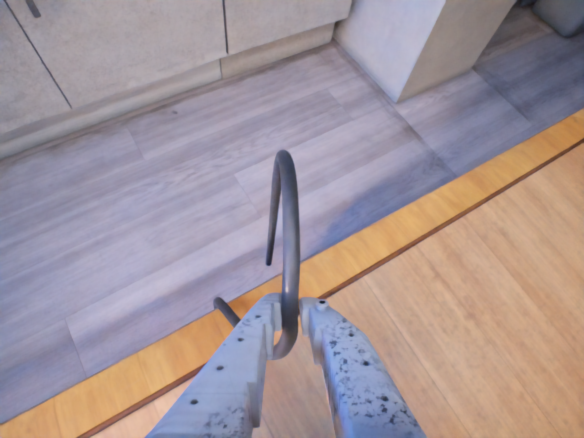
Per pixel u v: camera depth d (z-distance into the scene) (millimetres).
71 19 786
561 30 1643
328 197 1102
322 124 1234
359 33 1311
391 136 1243
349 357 84
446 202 236
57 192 1014
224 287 942
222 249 989
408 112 1305
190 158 1114
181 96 1225
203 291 931
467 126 1305
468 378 183
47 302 877
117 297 901
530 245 224
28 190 1007
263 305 103
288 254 100
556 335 199
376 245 216
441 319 196
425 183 1166
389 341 188
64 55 841
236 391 75
